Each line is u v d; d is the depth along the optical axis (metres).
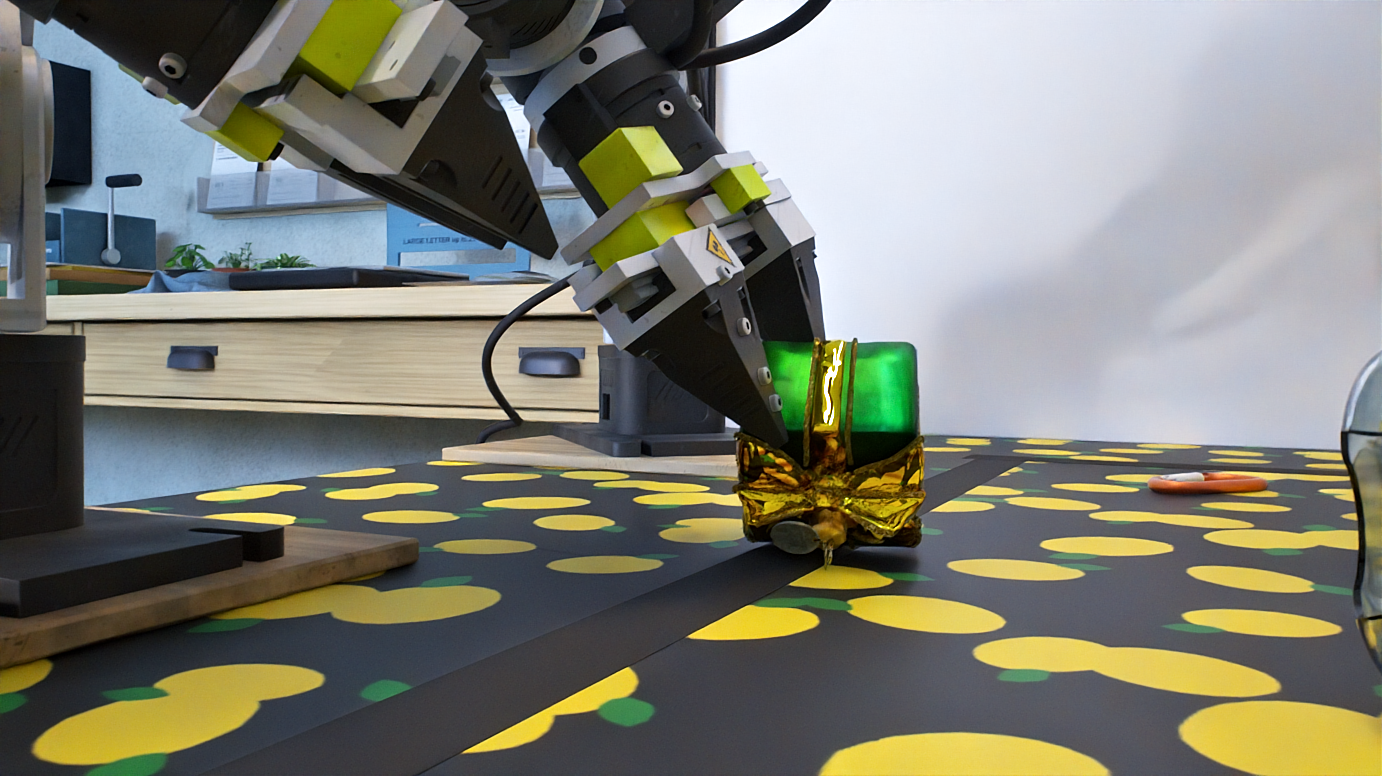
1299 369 0.953
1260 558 0.442
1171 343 0.996
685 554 0.443
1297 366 0.953
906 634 0.320
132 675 0.275
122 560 0.321
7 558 0.323
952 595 0.371
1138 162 1.004
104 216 2.302
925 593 0.374
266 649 0.300
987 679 0.276
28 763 0.217
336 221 2.286
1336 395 0.941
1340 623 0.336
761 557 0.437
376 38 0.260
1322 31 0.939
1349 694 0.265
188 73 0.288
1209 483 0.639
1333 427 0.943
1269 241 0.960
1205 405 0.985
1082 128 1.023
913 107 1.090
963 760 0.221
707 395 0.398
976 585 0.387
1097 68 1.016
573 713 0.248
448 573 0.403
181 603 0.325
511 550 0.450
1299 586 0.389
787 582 0.390
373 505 0.578
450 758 0.221
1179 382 0.994
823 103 1.130
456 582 0.388
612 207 0.379
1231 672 0.283
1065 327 1.034
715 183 0.423
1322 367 0.945
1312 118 0.944
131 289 1.925
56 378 0.371
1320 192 0.943
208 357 1.601
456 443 2.175
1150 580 0.398
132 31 0.279
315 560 0.375
